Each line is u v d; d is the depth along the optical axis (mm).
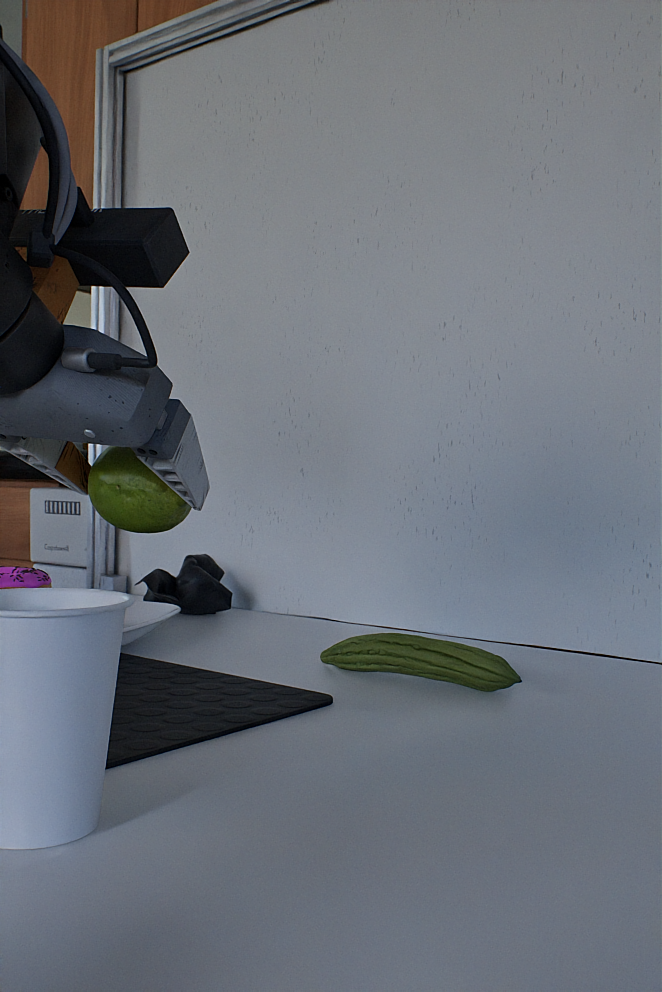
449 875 404
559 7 980
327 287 1167
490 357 1027
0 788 418
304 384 1189
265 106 1224
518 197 1008
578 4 968
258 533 1225
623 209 941
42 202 2029
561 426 983
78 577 1512
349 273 1138
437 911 370
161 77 1340
